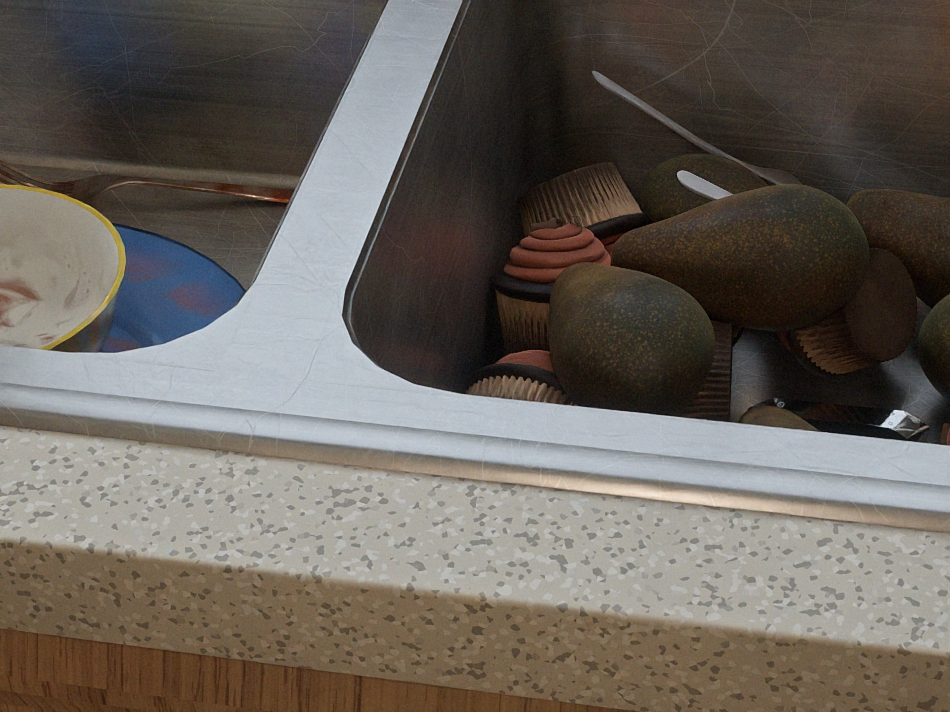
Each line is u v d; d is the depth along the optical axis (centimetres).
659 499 56.0
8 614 57.0
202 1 99.8
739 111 97.8
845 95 96.2
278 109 102.7
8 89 105.2
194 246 100.4
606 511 55.7
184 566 54.2
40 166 107.0
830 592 52.9
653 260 84.4
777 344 93.3
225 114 103.5
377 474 57.1
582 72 97.7
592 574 53.6
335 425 58.4
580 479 56.4
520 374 81.2
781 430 58.2
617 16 96.0
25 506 56.1
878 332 87.6
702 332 76.7
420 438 57.8
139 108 104.3
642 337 75.6
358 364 61.0
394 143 71.9
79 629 56.8
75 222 90.8
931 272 90.2
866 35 94.2
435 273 77.4
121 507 56.0
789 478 56.1
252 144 104.3
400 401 59.5
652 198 94.8
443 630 53.9
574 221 88.5
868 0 93.1
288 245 66.5
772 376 91.4
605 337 76.2
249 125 103.7
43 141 106.7
